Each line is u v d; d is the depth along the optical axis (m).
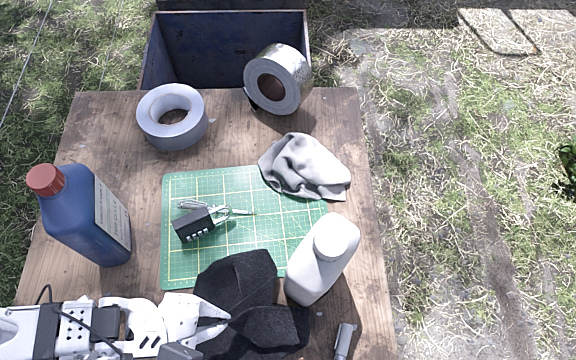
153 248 0.647
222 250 0.643
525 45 2.090
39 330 0.368
